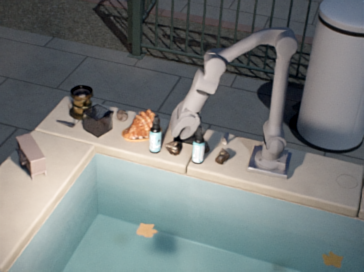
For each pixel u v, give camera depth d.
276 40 1.852
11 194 1.955
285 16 4.393
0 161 2.909
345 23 2.720
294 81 3.662
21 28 4.032
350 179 2.106
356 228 2.026
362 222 2.005
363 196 2.038
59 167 2.076
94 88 3.478
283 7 4.519
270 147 2.036
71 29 4.058
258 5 4.523
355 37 2.733
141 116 2.207
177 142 2.225
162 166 2.148
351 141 3.081
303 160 2.178
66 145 2.176
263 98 3.489
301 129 3.165
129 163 2.190
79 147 2.171
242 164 2.142
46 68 3.628
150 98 3.426
